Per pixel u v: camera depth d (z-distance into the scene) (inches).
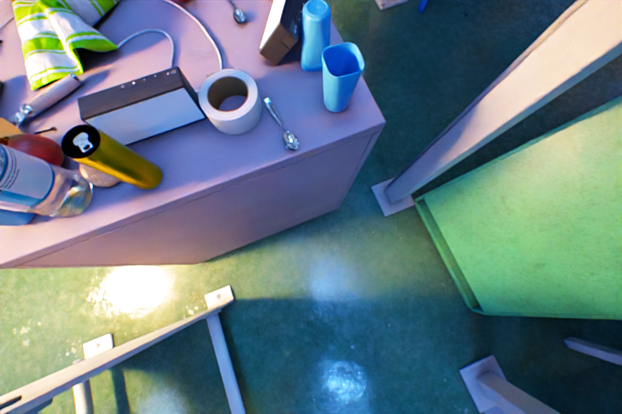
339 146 18.35
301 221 43.42
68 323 42.40
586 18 12.84
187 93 14.89
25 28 19.20
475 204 35.64
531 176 29.42
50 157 15.55
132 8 20.27
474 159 48.72
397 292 42.89
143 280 43.96
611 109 23.17
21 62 19.09
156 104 14.79
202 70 18.68
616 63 53.71
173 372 40.36
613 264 25.34
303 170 20.13
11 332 42.17
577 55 13.70
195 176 16.60
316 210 39.00
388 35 56.40
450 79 53.30
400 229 45.55
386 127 50.70
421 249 44.62
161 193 16.34
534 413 29.50
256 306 42.65
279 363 40.47
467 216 37.02
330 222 46.05
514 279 33.53
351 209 46.60
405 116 51.26
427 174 31.30
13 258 15.45
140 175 14.47
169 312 42.60
